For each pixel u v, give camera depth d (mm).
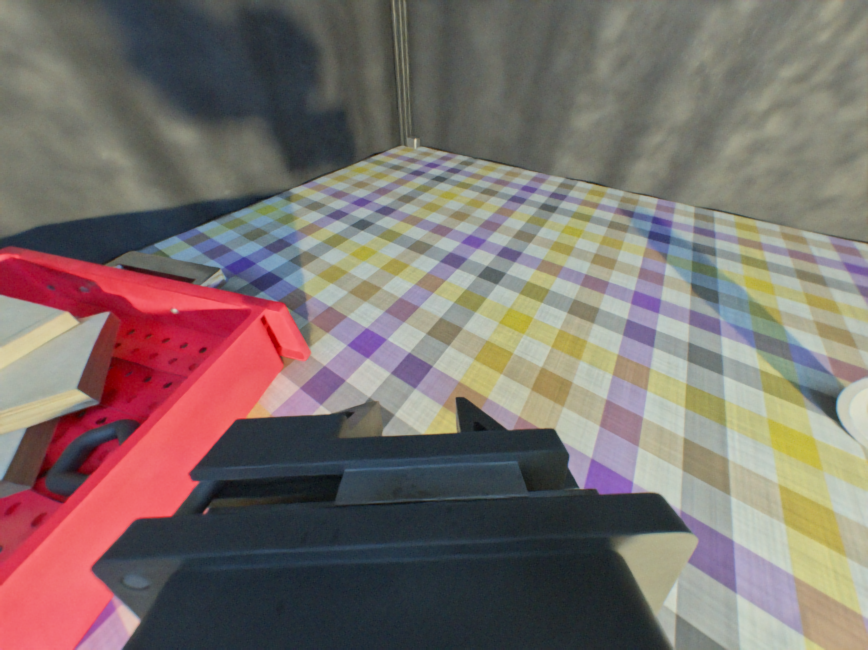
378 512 51
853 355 328
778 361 322
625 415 276
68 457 206
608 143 620
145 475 188
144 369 278
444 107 768
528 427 267
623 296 397
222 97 483
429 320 363
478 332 349
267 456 64
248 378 262
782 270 441
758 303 388
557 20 544
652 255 467
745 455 251
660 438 261
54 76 342
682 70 494
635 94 550
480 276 426
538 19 561
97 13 354
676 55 488
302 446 67
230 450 67
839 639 177
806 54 420
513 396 290
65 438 227
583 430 266
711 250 479
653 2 473
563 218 554
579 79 573
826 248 485
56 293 344
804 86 440
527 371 310
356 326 355
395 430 265
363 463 62
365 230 518
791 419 274
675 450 254
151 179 447
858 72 408
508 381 302
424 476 60
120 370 278
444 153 825
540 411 279
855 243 496
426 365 315
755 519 219
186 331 313
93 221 421
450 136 804
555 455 62
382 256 461
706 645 174
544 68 598
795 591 191
